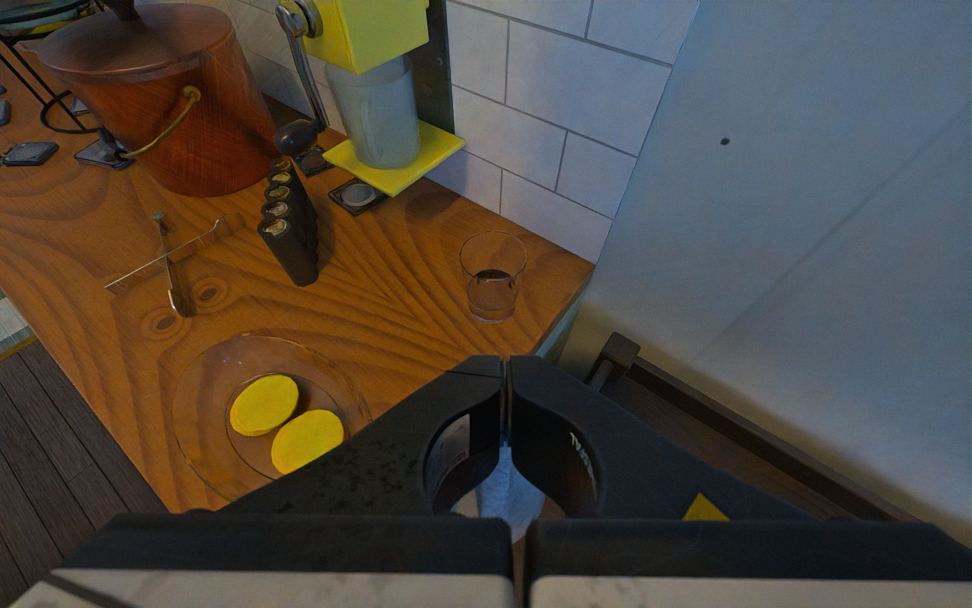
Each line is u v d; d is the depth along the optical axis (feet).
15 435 3.962
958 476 1.204
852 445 1.380
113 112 1.364
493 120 1.341
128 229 1.597
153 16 1.395
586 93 1.072
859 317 1.058
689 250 1.245
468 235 1.611
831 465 1.514
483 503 0.364
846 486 1.278
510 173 1.466
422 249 1.560
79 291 1.408
